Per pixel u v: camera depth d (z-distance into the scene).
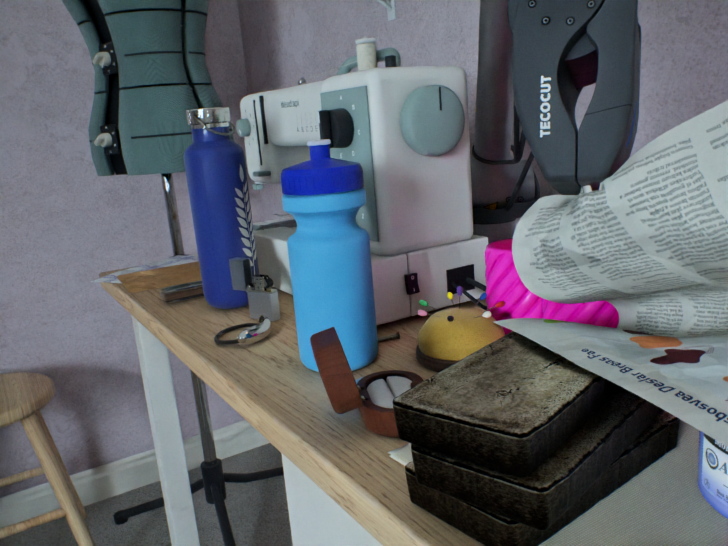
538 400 0.336
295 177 0.543
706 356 0.352
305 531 0.556
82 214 1.677
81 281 1.701
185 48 1.324
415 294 0.712
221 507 1.556
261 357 0.644
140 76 1.286
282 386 0.568
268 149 0.914
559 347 0.395
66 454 1.751
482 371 0.381
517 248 0.438
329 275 0.556
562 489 0.308
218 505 1.561
